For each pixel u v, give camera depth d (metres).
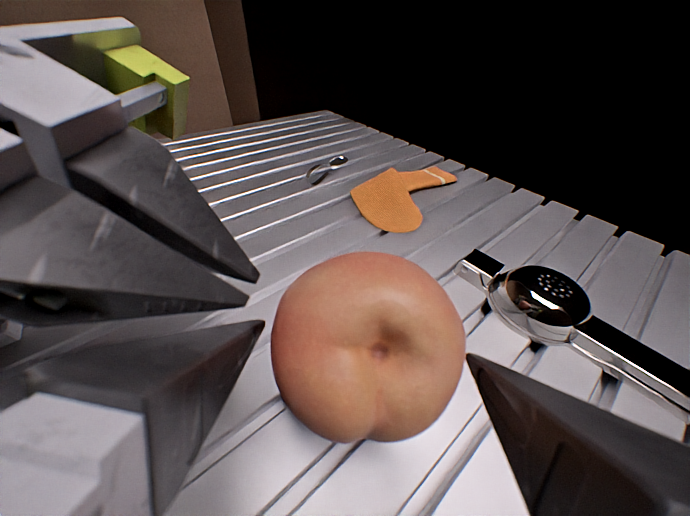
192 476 0.136
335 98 0.675
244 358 0.085
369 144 0.476
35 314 0.066
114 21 0.095
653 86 0.268
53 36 0.076
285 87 0.852
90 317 0.068
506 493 0.126
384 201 0.313
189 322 0.191
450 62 0.416
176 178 0.082
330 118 0.584
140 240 0.067
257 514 0.119
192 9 1.096
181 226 0.077
